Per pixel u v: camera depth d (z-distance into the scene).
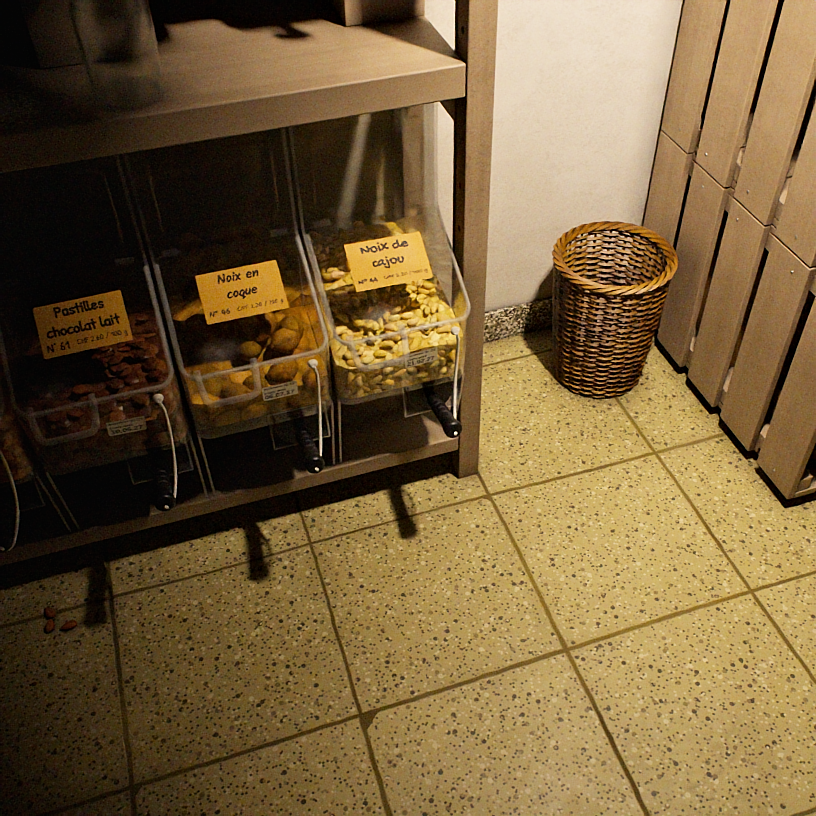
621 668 1.296
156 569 1.426
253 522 1.488
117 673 1.302
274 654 1.319
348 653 1.318
